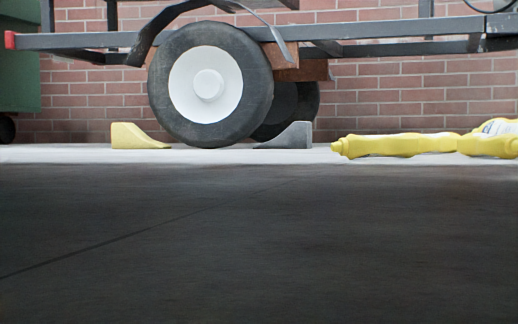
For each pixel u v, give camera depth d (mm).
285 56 2608
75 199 752
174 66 2723
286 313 278
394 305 291
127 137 2777
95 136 4172
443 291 316
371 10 3767
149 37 2818
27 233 506
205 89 2708
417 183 939
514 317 275
